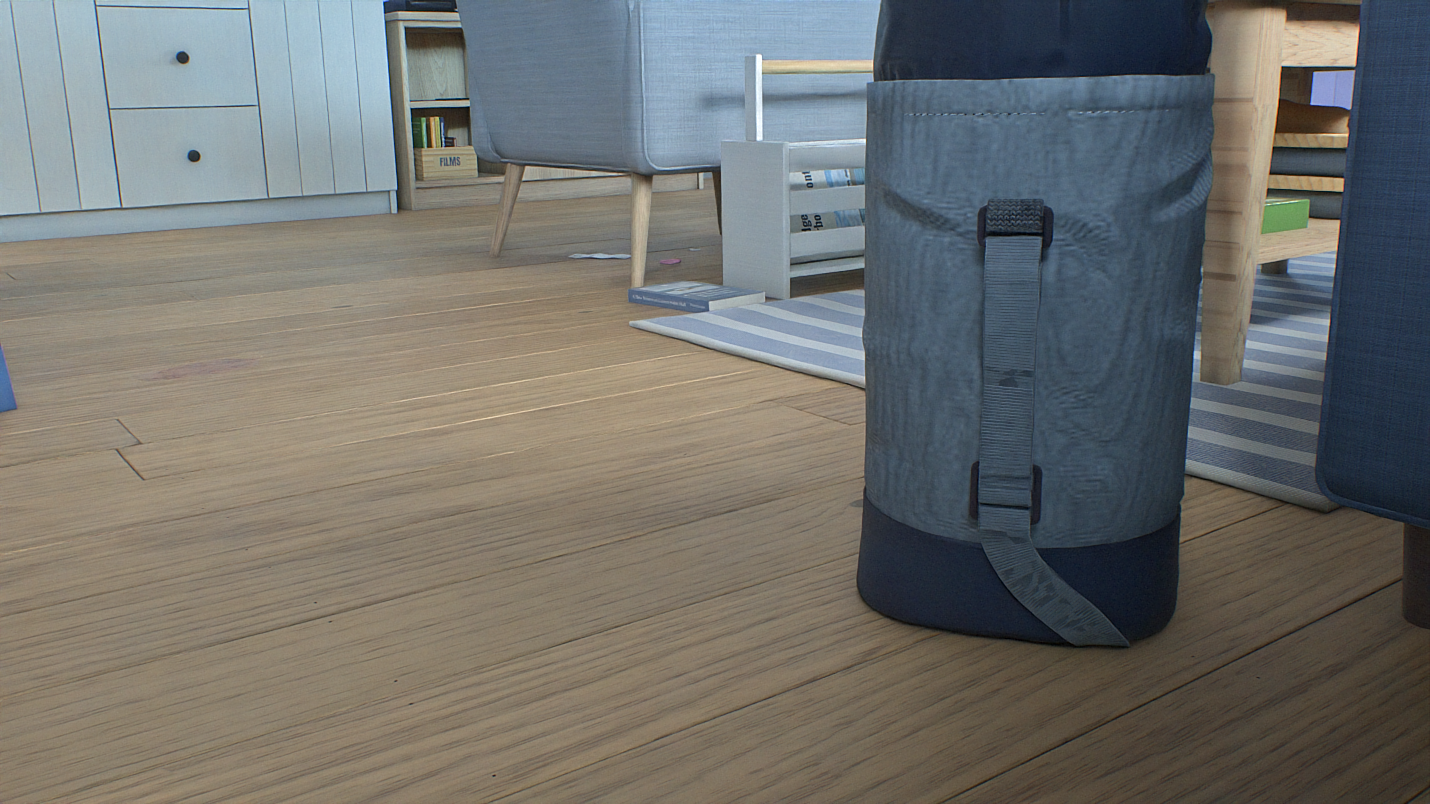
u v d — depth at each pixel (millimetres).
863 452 1184
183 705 712
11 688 737
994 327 703
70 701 719
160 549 965
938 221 728
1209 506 1012
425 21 3793
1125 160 695
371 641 792
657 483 1102
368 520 1022
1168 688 709
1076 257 705
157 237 3240
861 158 2102
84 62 3208
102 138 3265
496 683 731
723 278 2179
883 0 759
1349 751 638
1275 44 1318
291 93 3528
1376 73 726
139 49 3278
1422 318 724
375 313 2011
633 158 2129
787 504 1039
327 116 3600
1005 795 605
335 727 684
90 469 1182
